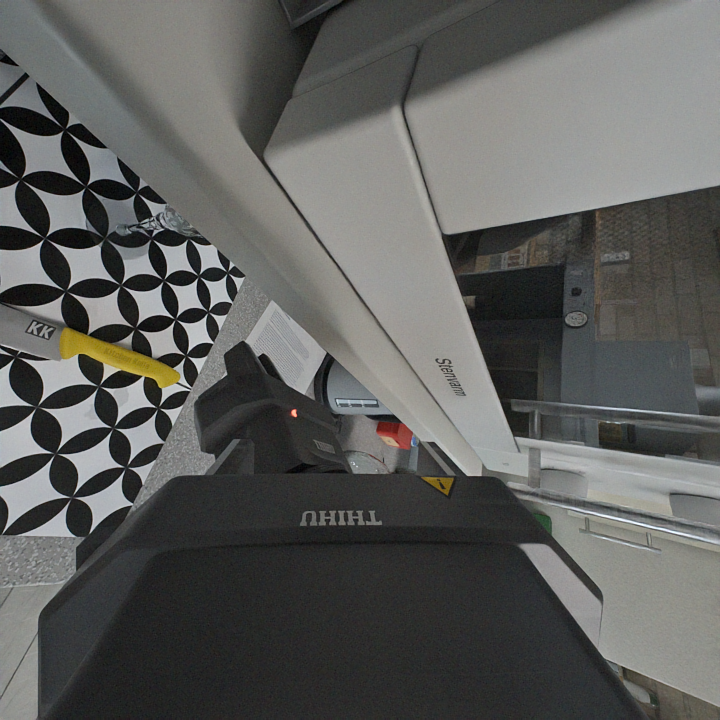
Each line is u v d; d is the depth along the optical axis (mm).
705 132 83
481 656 58
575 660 59
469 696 52
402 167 105
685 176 92
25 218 412
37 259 420
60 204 438
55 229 433
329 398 857
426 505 89
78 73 91
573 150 91
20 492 412
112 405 482
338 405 856
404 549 78
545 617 65
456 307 160
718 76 75
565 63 77
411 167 105
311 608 63
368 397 813
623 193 98
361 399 821
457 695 52
